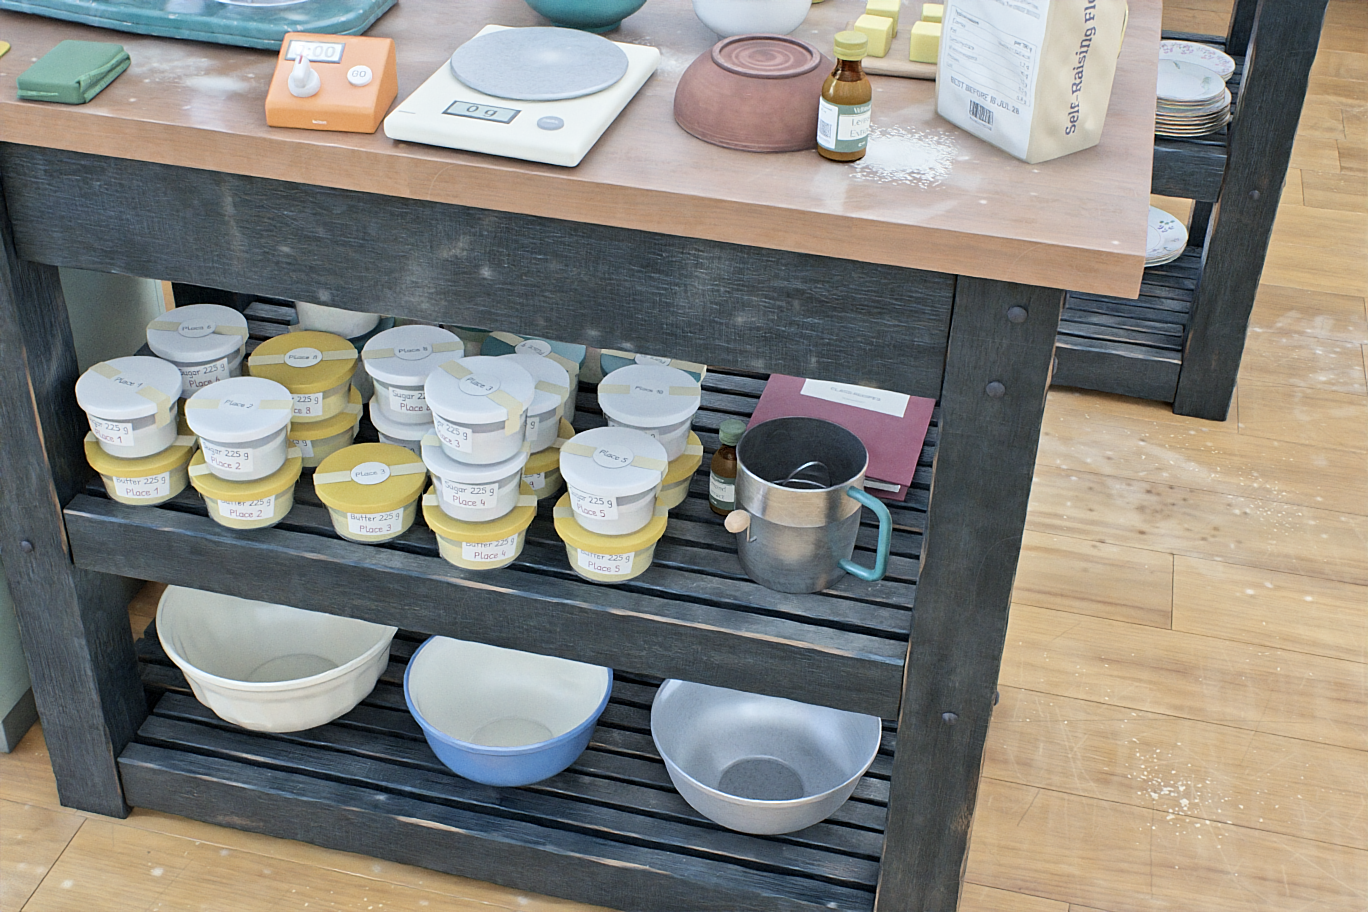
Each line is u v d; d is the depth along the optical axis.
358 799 2.037
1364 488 2.774
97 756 2.079
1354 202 3.605
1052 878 2.098
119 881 2.057
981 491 1.570
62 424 1.849
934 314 1.507
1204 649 2.446
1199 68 2.784
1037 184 1.471
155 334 1.924
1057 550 2.622
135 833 2.118
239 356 1.951
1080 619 2.493
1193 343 2.852
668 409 1.829
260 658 2.210
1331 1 4.562
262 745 2.105
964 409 1.527
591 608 1.766
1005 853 2.128
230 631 2.202
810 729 2.103
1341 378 3.042
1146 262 3.126
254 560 1.844
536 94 1.517
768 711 2.121
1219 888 2.091
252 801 2.062
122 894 2.041
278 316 2.212
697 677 1.784
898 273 1.493
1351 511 2.723
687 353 1.588
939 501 1.587
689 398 1.846
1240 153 2.660
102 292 2.202
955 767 1.758
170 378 1.852
